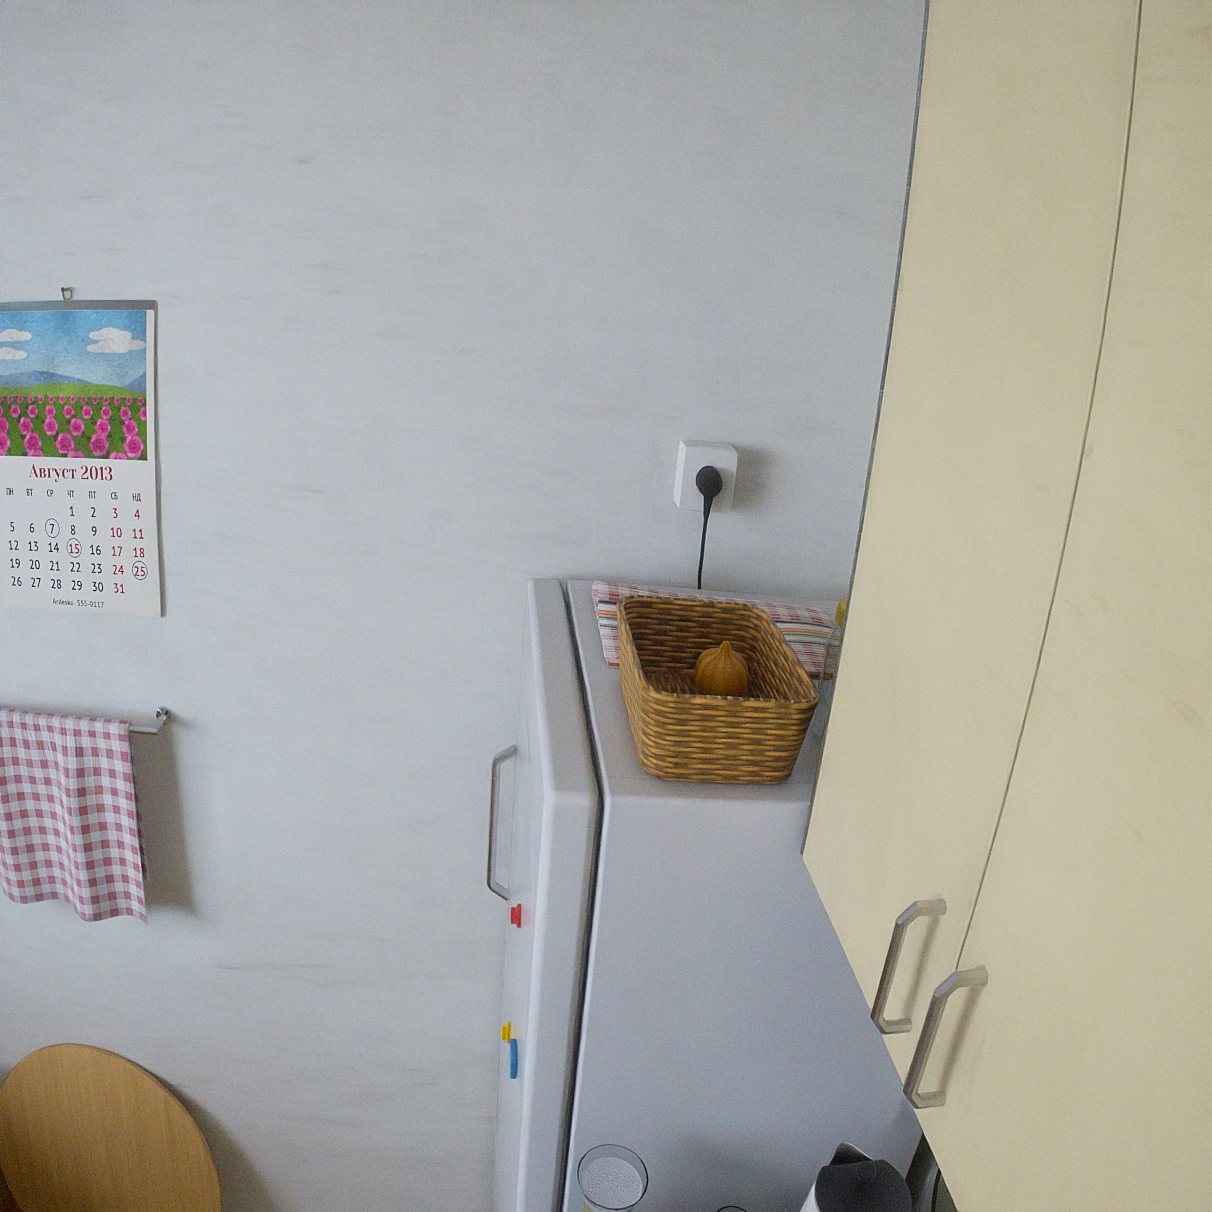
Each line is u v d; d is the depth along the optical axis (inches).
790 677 38.75
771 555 56.68
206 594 53.20
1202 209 14.91
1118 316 17.85
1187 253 15.47
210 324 48.38
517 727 56.73
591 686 42.69
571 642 48.81
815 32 47.10
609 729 39.34
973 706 23.82
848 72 47.99
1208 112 14.45
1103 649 18.32
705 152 48.74
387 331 49.85
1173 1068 14.75
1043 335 20.86
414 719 57.33
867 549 31.41
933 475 26.70
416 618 55.29
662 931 36.99
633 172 48.69
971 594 24.23
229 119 44.98
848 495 56.03
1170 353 16.16
